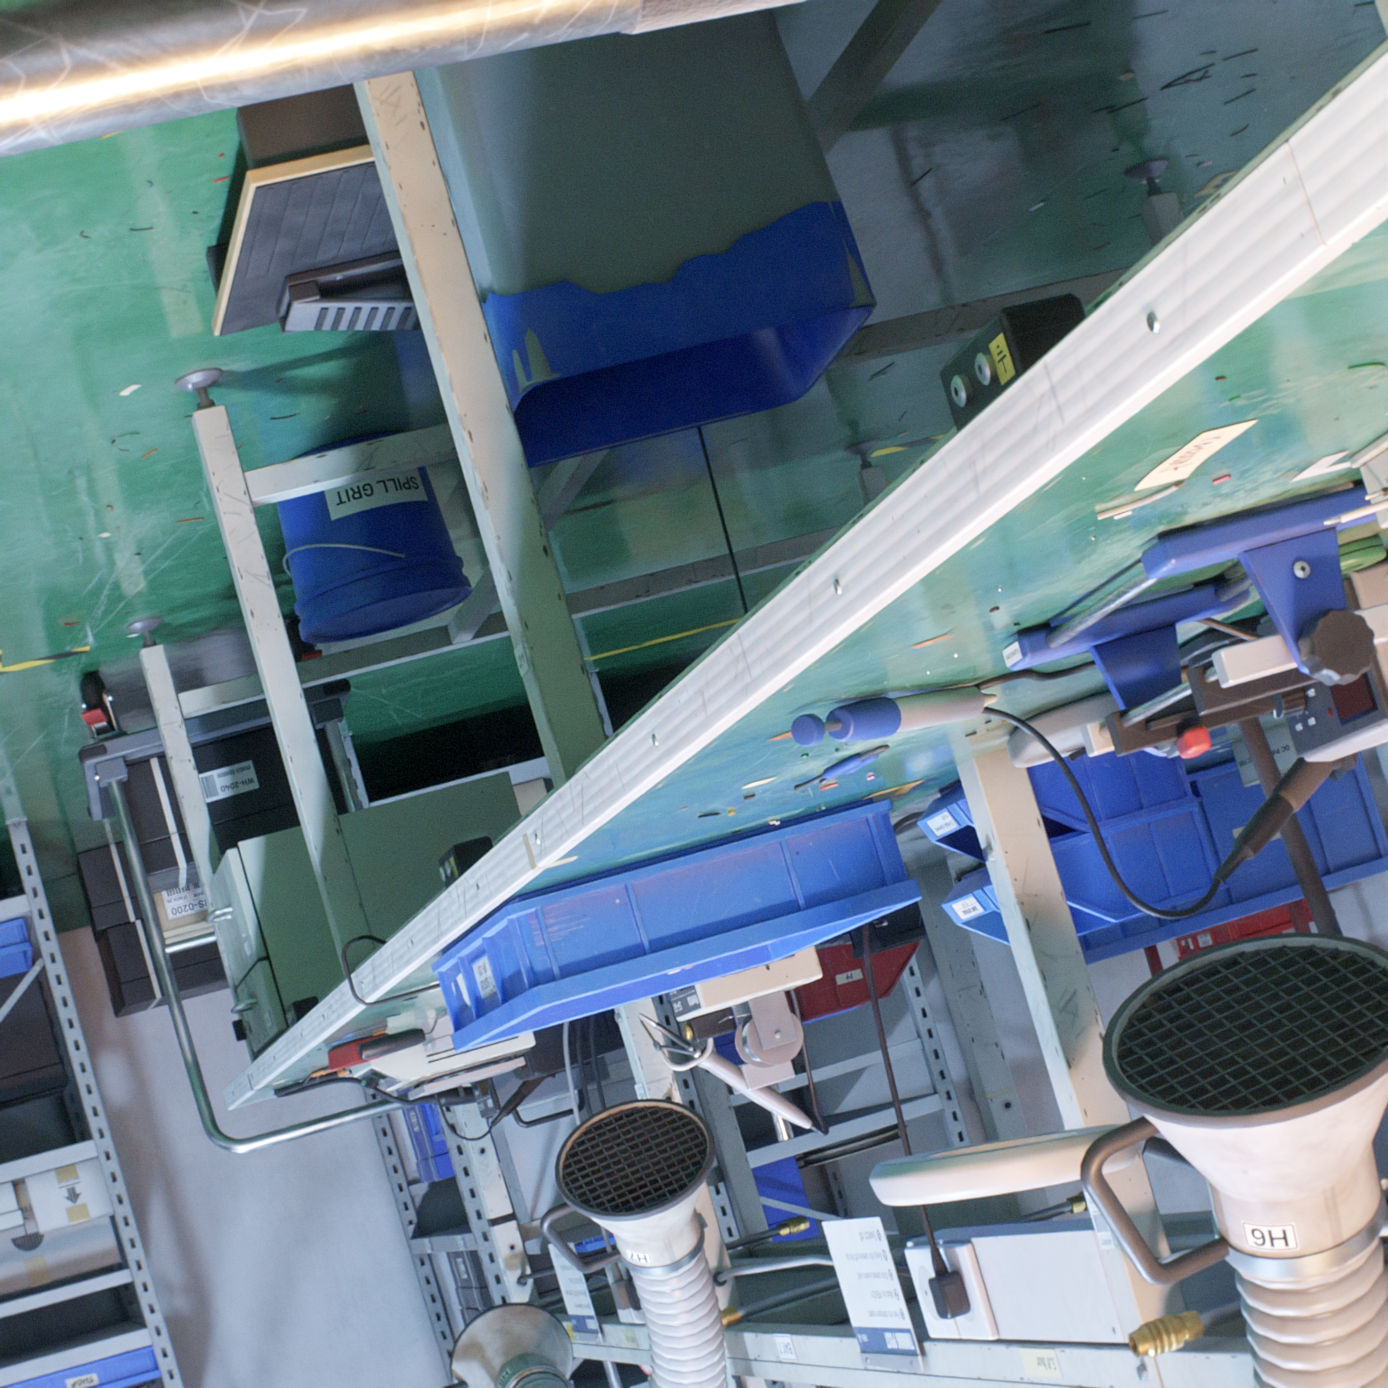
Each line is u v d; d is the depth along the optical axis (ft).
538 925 7.451
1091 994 7.368
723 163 7.986
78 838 23.853
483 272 7.955
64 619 15.658
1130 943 11.102
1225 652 4.405
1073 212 13.482
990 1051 12.084
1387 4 2.876
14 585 14.541
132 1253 21.599
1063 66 11.220
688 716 5.285
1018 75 11.175
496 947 7.849
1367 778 11.105
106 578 15.012
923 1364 9.121
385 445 11.993
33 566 14.274
